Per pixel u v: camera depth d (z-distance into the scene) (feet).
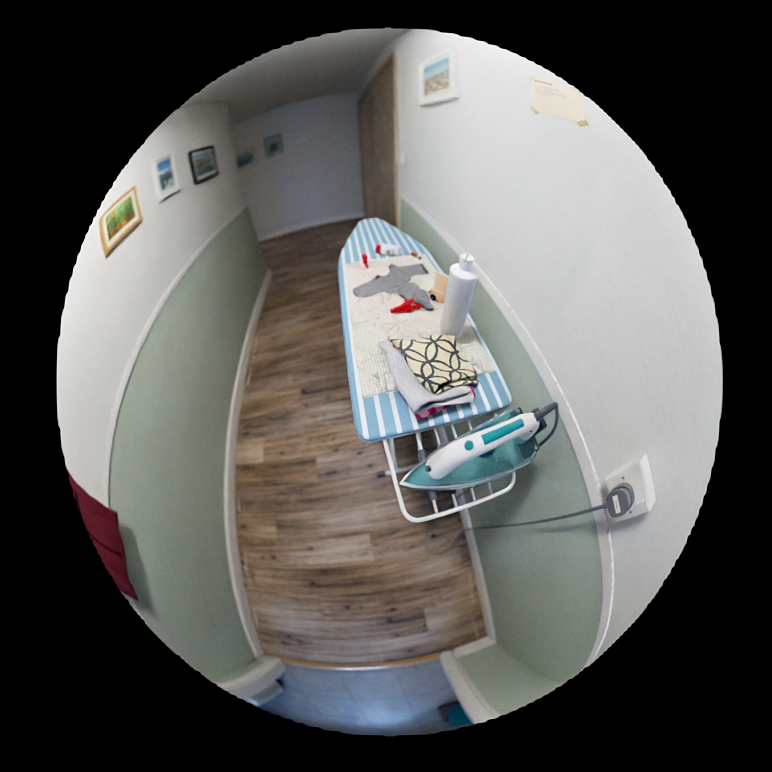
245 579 2.712
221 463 3.562
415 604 2.693
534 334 1.422
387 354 1.650
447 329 1.775
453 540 3.303
